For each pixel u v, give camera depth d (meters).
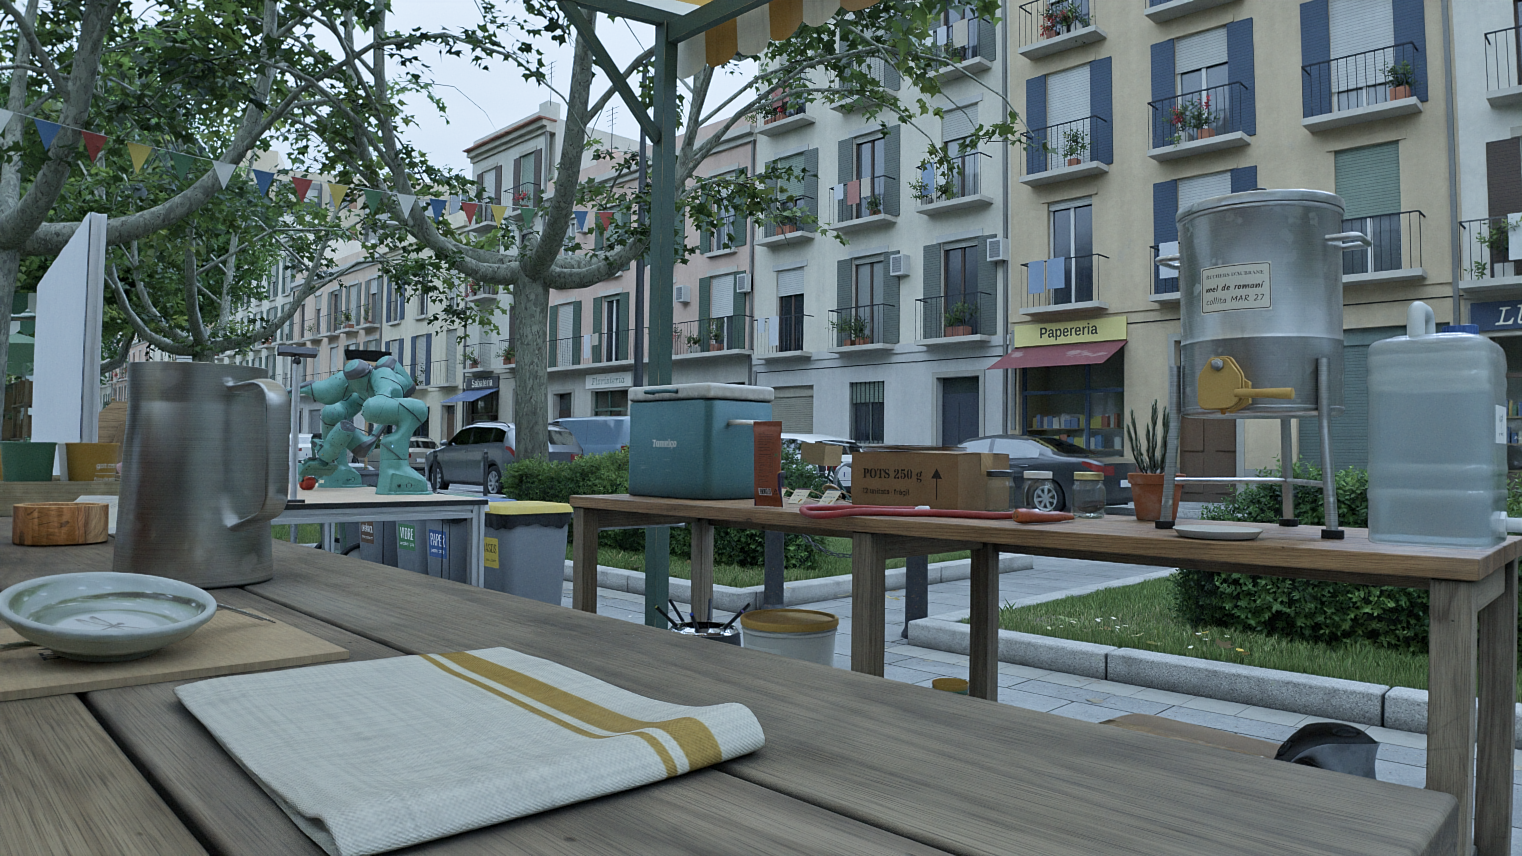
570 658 0.498
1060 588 6.659
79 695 0.413
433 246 10.737
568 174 9.755
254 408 0.743
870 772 0.325
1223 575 4.368
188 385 0.703
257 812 0.276
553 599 4.966
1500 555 1.340
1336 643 3.996
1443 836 0.277
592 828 0.273
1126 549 1.538
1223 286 1.587
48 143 7.998
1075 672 4.019
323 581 0.760
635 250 11.185
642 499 2.520
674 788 0.307
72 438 2.862
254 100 8.741
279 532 8.333
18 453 1.353
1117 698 3.633
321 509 3.176
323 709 0.369
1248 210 1.562
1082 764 0.334
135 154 8.497
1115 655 3.901
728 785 0.311
